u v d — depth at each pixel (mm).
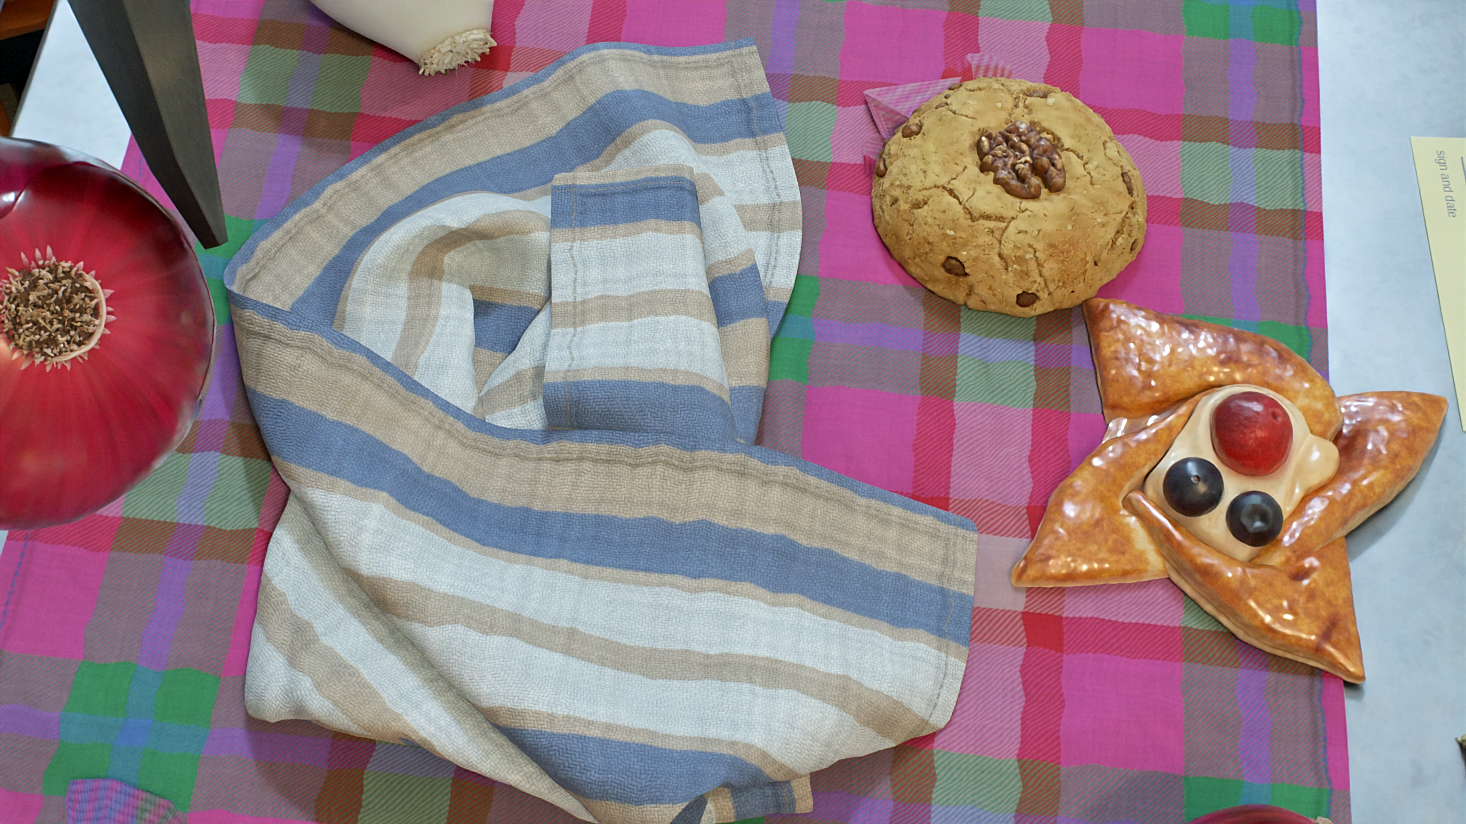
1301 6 728
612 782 536
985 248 647
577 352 615
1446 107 710
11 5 1564
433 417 608
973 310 659
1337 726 595
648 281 629
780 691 561
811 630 581
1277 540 611
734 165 681
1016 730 591
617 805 535
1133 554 612
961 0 723
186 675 588
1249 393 618
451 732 556
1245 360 639
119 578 601
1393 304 669
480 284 653
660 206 642
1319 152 697
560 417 606
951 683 593
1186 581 610
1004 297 652
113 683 586
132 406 350
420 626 563
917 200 656
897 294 661
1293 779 587
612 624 574
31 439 342
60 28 701
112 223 350
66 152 360
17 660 588
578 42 706
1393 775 590
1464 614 616
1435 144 701
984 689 597
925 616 600
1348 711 599
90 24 370
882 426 637
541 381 625
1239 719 595
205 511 613
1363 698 601
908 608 600
